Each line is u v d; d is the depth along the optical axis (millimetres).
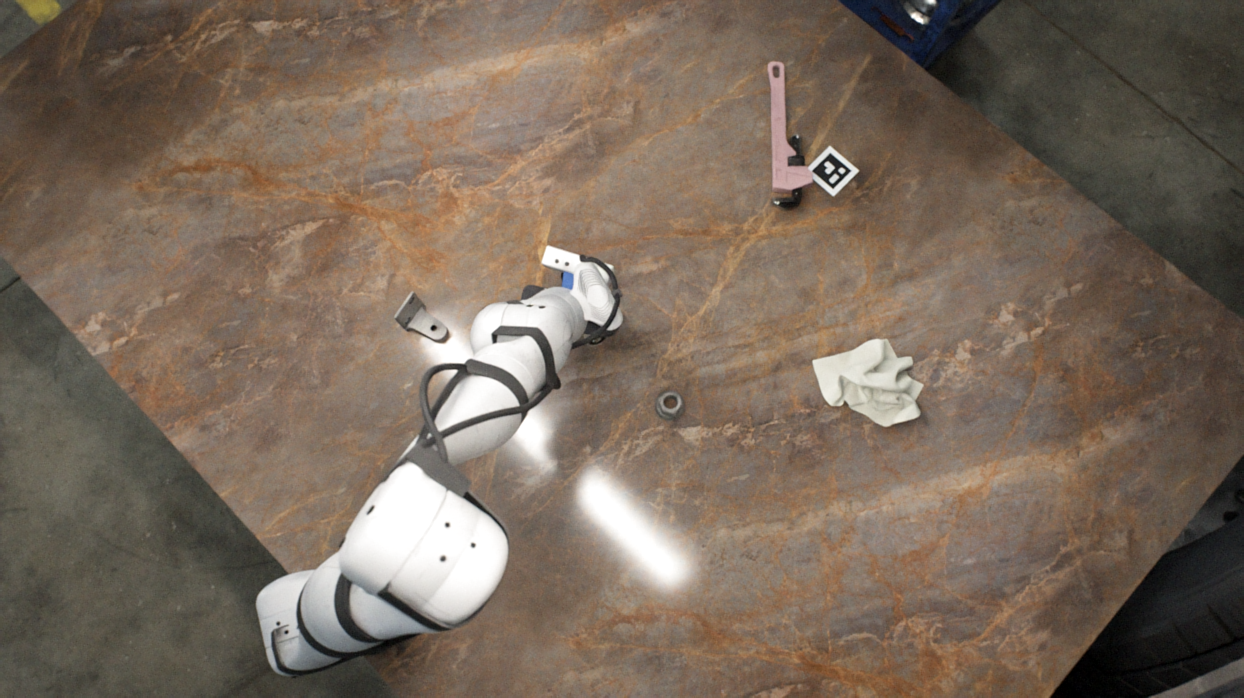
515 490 1285
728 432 1308
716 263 1378
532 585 1250
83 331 1347
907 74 1466
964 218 1399
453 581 598
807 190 1411
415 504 602
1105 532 1272
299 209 1400
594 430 1309
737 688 1215
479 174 1417
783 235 1391
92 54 1472
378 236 1389
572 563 1258
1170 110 2402
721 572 1256
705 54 1475
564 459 1297
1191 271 2281
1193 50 2450
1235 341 1347
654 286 1368
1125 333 1350
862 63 1471
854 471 1294
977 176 1418
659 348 1342
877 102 1452
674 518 1275
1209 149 2372
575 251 1383
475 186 1412
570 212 1400
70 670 2023
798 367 1335
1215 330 1351
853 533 1270
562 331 878
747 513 1277
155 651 2034
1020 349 1343
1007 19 2476
